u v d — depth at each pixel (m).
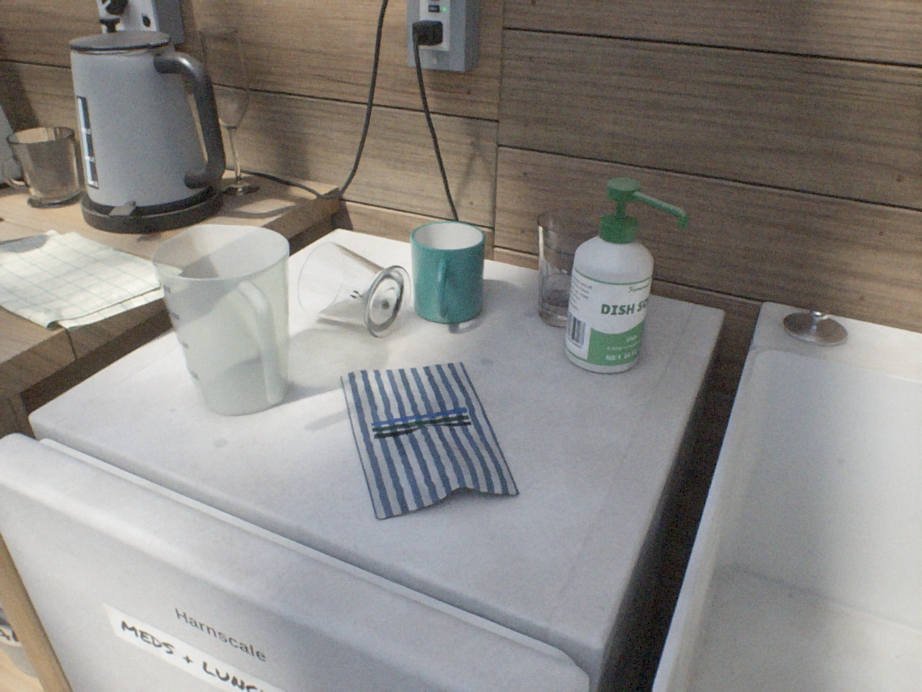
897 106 0.724
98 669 0.717
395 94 0.967
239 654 0.556
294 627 0.498
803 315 0.812
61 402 0.683
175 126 0.894
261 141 1.104
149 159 0.884
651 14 0.785
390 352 0.767
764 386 0.782
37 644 0.813
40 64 1.252
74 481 0.595
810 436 0.786
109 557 0.578
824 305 0.851
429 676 0.456
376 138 1.013
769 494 0.837
